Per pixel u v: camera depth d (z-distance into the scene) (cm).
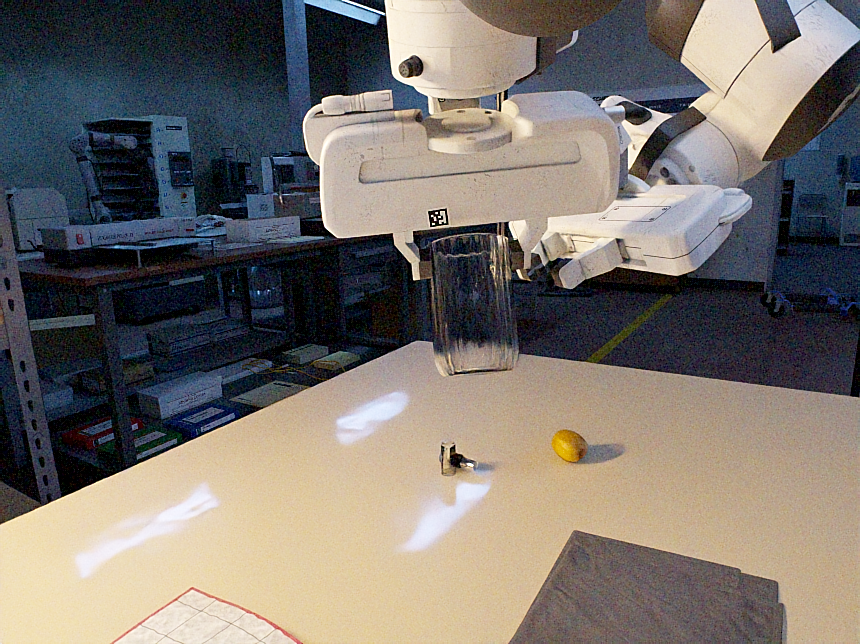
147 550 71.9
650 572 64.6
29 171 479.9
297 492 84.9
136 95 549.9
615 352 400.2
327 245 266.5
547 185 40.0
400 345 337.9
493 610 60.4
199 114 608.8
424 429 105.2
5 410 246.2
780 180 553.5
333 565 68.4
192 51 593.7
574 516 76.8
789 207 856.8
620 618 57.9
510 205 40.7
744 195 43.9
